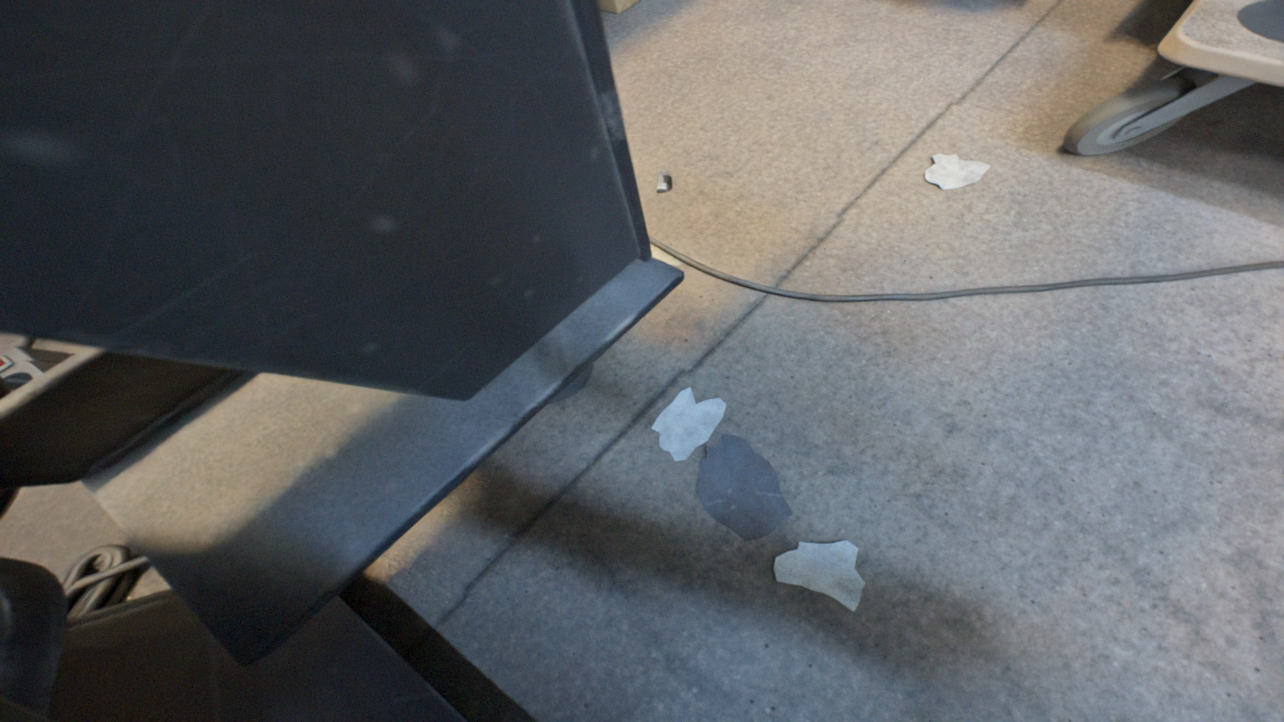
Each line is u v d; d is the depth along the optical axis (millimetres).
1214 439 308
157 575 313
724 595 284
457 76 68
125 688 167
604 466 327
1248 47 294
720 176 457
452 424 161
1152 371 333
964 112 477
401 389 117
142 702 166
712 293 391
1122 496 296
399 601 295
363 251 78
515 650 278
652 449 331
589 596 289
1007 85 492
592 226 132
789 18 581
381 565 306
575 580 294
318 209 66
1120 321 354
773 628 275
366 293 85
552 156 97
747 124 491
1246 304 353
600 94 96
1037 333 354
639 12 612
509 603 290
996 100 482
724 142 480
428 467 154
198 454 162
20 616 97
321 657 222
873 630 271
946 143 457
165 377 156
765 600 282
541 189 102
